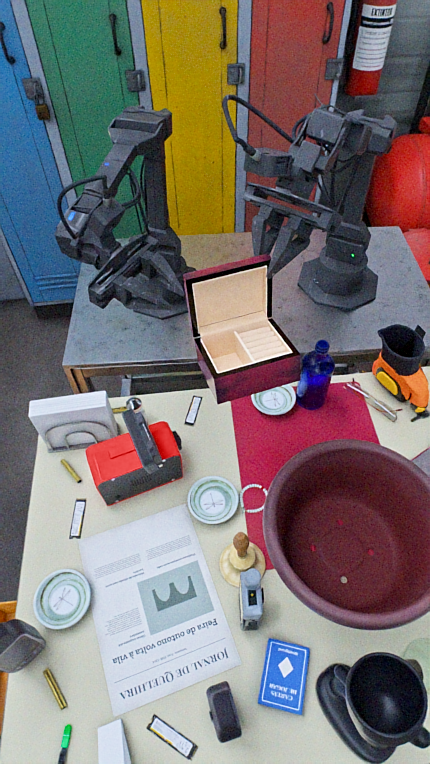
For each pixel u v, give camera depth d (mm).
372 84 1929
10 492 1726
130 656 753
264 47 1454
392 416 1027
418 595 679
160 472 894
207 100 1562
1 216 1810
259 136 1677
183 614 791
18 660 696
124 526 886
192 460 971
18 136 1583
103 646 763
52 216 1836
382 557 830
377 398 1057
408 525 812
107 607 799
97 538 873
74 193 1770
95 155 1666
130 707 710
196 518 873
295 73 1524
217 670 739
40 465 969
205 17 1374
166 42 1415
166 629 777
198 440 999
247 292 711
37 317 2281
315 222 623
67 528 887
